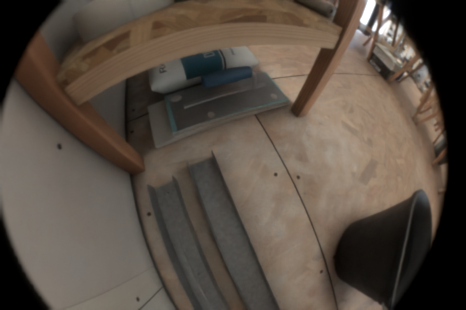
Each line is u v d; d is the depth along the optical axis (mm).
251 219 275
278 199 288
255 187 298
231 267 240
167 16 89
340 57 182
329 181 300
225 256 248
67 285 51
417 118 471
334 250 240
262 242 258
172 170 310
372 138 351
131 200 265
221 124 351
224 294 218
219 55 334
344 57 567
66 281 53
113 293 99
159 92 362
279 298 209
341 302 179
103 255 125
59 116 102
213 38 125
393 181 292
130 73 123
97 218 147
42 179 74
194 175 306
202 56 329
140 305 125
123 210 221
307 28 129
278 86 407
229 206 284
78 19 62
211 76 281
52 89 73
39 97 65
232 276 211
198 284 225
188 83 363
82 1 89
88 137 155
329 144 336
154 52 115
